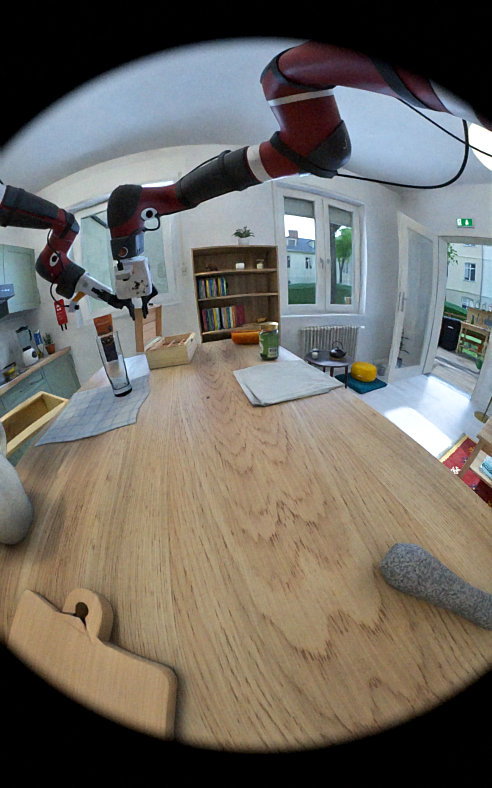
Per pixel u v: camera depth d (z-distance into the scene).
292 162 0.196
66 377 1.525
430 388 2.184
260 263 1.852
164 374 0.519
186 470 0.228
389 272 2.327
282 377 0.445
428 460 0.205
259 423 0.308
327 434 0.276
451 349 3.892
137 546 0.137
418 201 1.517
